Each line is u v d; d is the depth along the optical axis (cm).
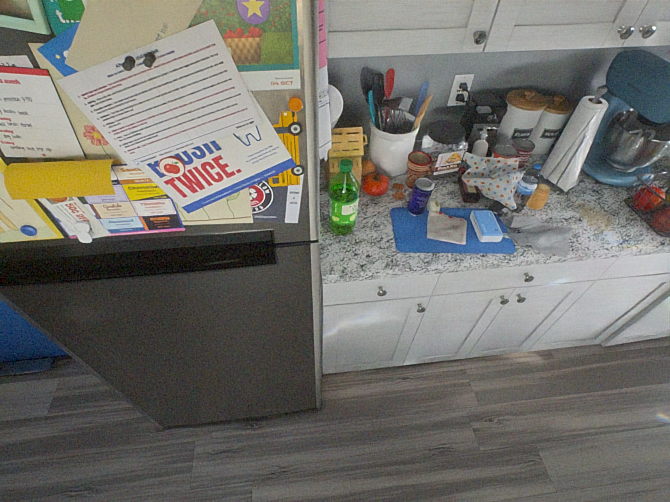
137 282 76.7
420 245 109.5
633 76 118.1
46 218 61.0
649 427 161.4
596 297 140.2
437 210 116.6
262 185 61.1
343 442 156.3
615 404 167.8
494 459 152.5
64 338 90.8
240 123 51.7
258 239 71.3
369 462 151.4
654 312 151.5
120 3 39.7
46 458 151.3
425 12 83.8
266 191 62.1
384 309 126.6
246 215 65.7
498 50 91.6
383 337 145.0
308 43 45.2
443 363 180.1
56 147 51.2
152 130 50.9
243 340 101.5
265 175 59.4
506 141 135.0
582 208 121.6
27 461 150.5
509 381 174.4
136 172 56.1
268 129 53.2
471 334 150.6
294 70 47.4
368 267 104.2
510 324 149.6
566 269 120.6
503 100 127.0
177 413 139.8
